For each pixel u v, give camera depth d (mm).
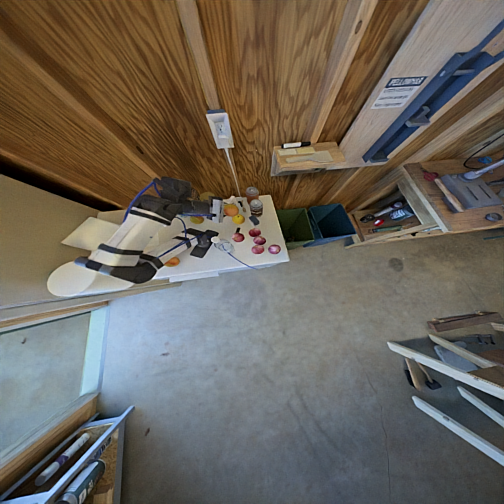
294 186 866
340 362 1199
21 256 464
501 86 510
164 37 314
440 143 694
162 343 1219
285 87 430
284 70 393
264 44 343
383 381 1162
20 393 1097
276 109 487
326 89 412
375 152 601
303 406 1102
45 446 869
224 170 737
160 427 1049
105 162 599
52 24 282
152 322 1269
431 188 729
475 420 1094
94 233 488
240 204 697
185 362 1179
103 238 503
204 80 348
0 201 447
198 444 1024
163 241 641
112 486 870
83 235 475
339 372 1176
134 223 286
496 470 1009
